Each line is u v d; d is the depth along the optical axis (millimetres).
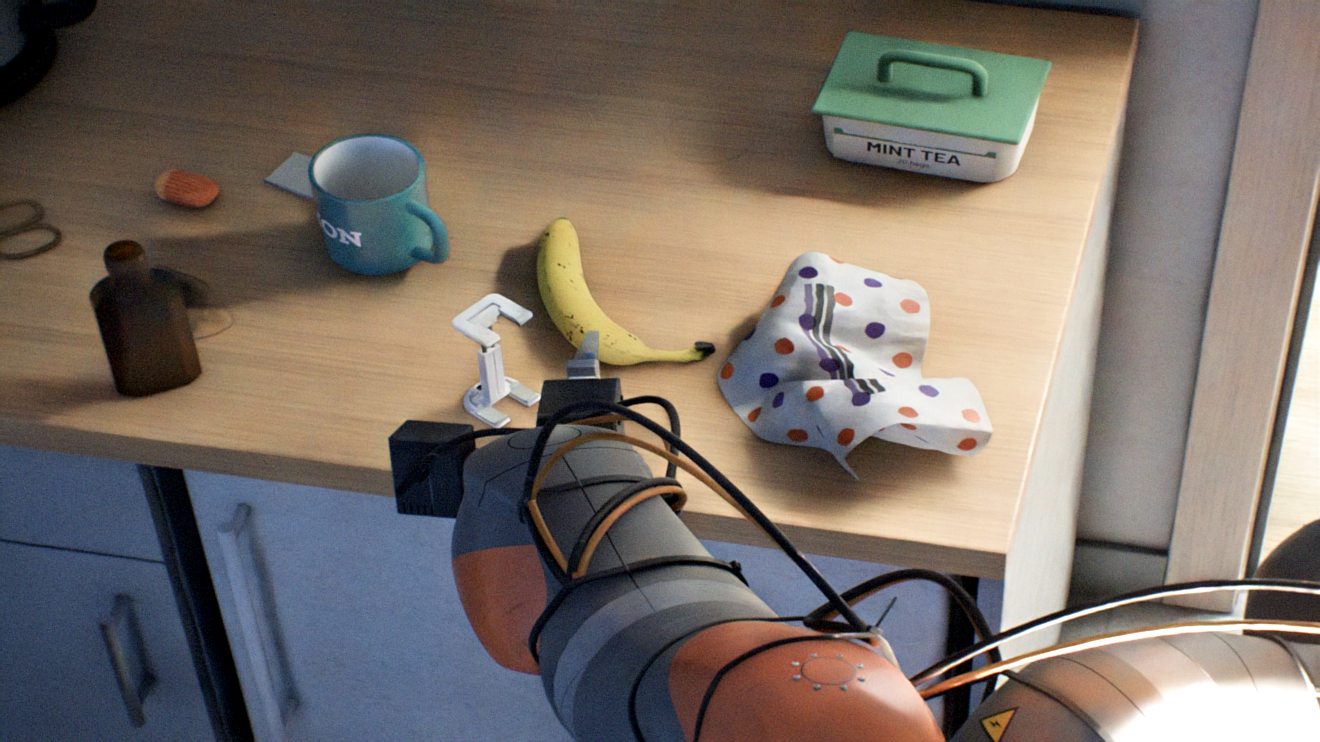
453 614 2568
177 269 2521
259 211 2562
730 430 2393
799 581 2432
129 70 2678
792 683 1669
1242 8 2674
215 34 2706
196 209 2566
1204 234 2910
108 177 2593
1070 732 1756
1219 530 3251
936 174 2564
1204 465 3169
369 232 2463
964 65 2514
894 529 2325
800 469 2365
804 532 2335
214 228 2551
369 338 2466
